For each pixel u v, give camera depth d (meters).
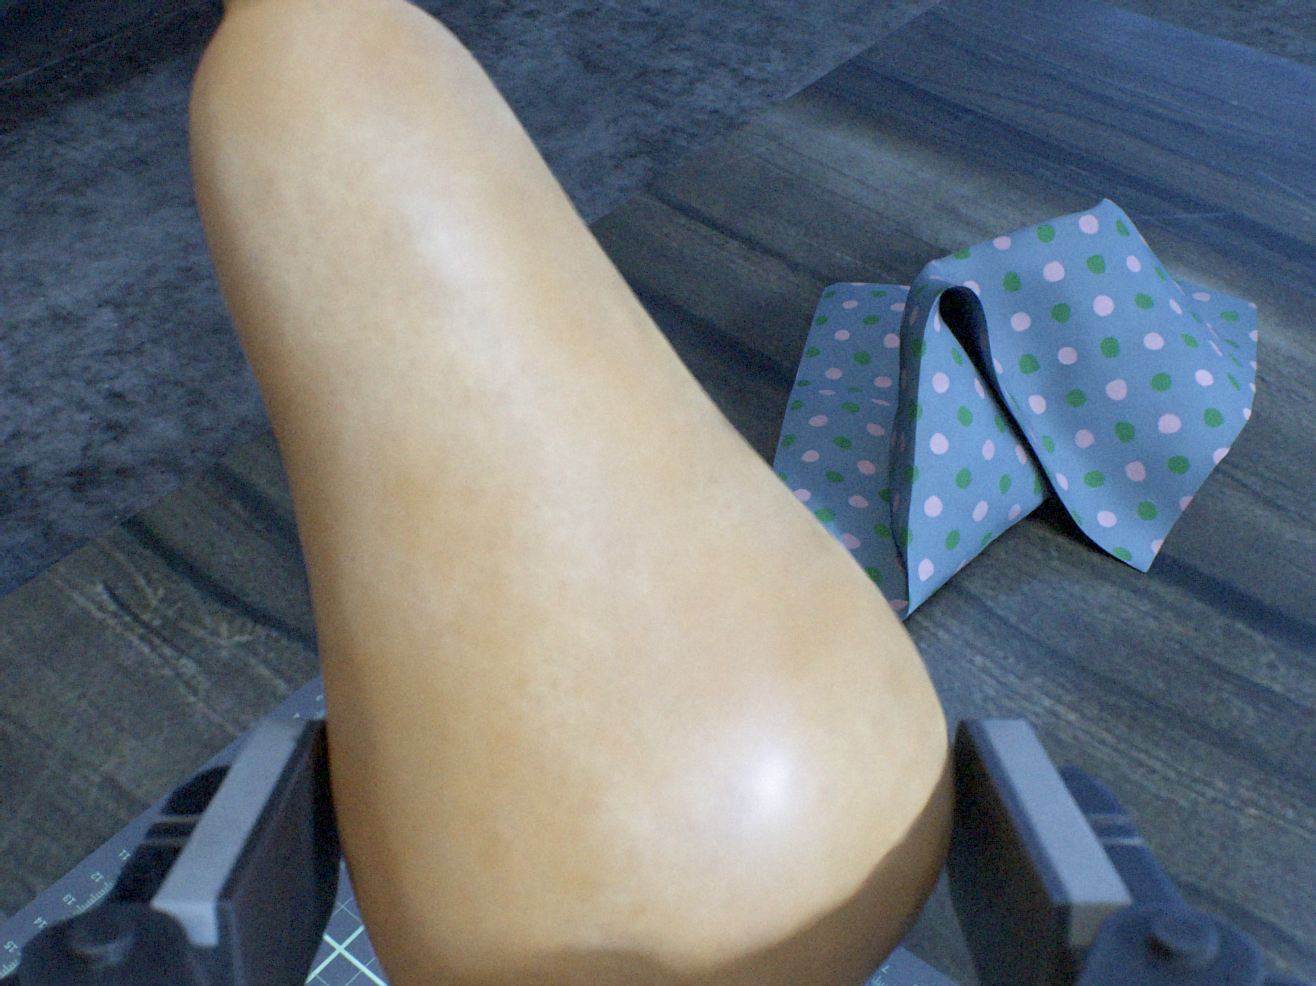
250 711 0.477
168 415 1.807
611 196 2.229
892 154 0.768
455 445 0.125
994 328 0.553
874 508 0.545
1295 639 0.510
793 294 0.667
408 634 0.127
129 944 0.105
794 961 0.126
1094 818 0.135
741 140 0.777
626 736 0.123
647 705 0.124
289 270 0.124
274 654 0.495
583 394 0.128
